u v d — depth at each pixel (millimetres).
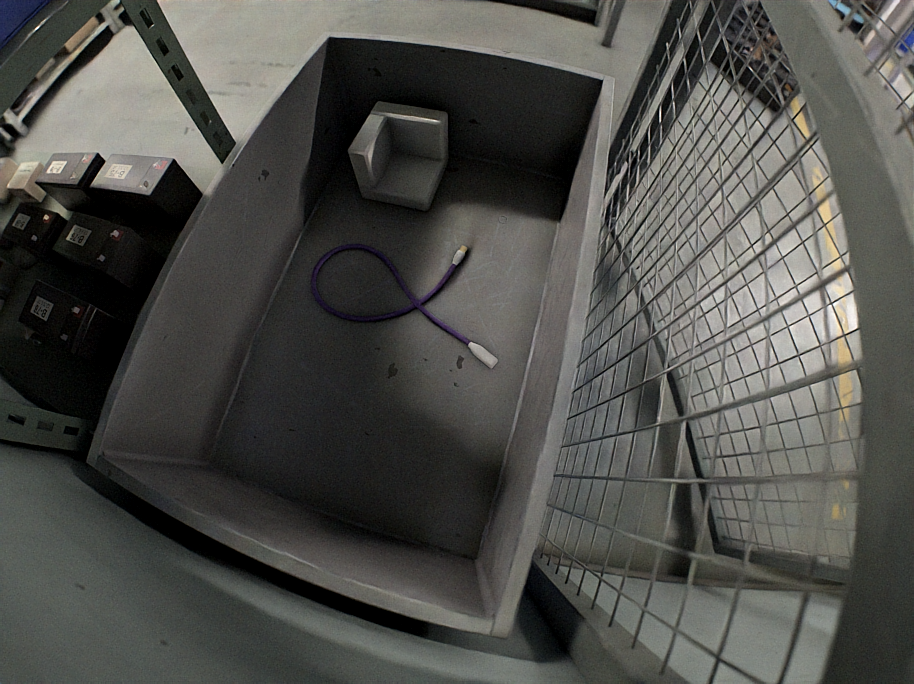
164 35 297
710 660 293
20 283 486
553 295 470
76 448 326
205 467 446
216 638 174
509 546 295
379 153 547
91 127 1300
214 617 196
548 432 298
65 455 320
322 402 505
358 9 1502
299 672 175
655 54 573
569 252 424
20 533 151
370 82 533
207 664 146
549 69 445
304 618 247
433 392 512
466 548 449
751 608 521
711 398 943
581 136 532
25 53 169
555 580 431
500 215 601
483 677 229
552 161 598
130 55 1491
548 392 335
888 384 100
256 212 458
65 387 430
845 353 986
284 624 226
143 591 182
